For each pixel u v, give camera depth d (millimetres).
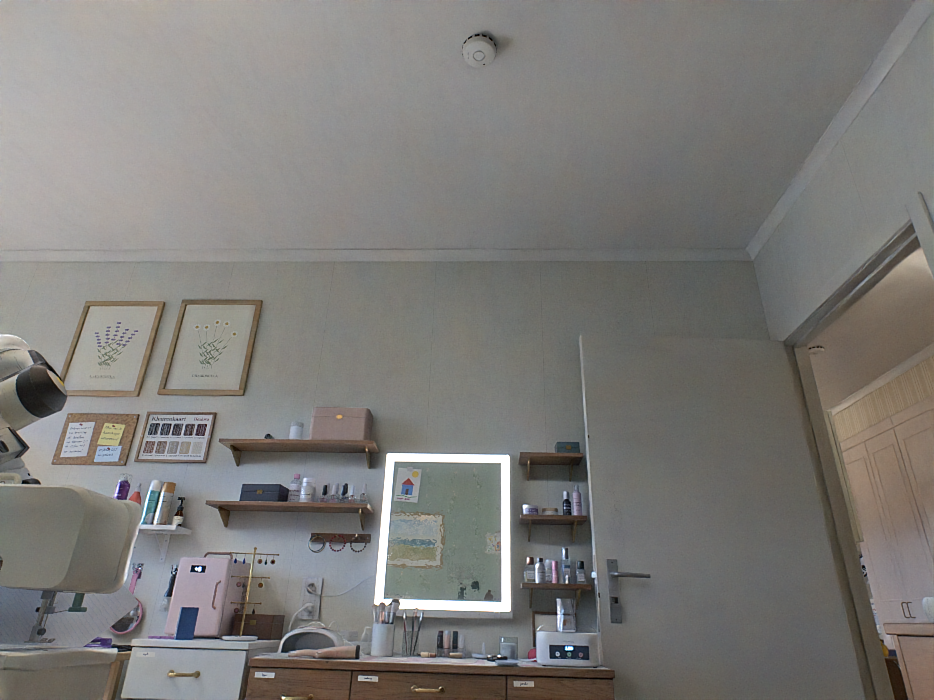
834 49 1898
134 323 2899
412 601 2277
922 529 3921
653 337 2555
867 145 2027
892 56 1885
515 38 1893
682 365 2501
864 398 4538
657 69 1984
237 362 2783
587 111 2154
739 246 2884
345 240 2927
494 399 2659
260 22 1866
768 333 2743
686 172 2427
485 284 2922
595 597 2289
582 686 1769
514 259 2970
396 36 1898
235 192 2618
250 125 2258
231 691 1838
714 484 2286
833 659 2035
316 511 2447
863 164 2048
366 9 1817
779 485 2291
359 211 2716
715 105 2113
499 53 1944
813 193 2367
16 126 2295
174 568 2356
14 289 3029
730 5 1774
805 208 2427
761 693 1985
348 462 2562
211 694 1837
